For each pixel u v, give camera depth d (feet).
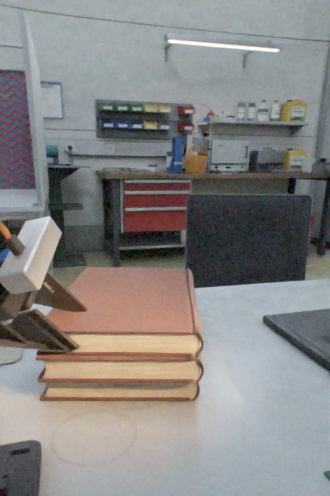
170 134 12.061
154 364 1.325
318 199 13.657
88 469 1.089
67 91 11.045
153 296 1.617
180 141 10.735
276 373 1.579
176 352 1.326
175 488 1.032
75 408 1.347
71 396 1.394
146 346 1.320
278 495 1.020
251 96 12.424
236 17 11.614
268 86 12.468
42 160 6.551
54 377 1.339
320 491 1.037
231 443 1.192
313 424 1.282
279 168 12.110
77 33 10.693
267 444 1.190
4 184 8.821
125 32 10.980
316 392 1.456
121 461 1.118
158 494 1.014
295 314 2.060
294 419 1.305
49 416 1.305
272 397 1.421
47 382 1.376
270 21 11.897
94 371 1.332
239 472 1.085
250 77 12.238
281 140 13.128
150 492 1.019
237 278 4.677
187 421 1.287
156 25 11.152
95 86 11.190
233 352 1.742
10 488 0.997
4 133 8.516
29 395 1.418
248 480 1.060
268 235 4.605
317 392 1.456
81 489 1.028
